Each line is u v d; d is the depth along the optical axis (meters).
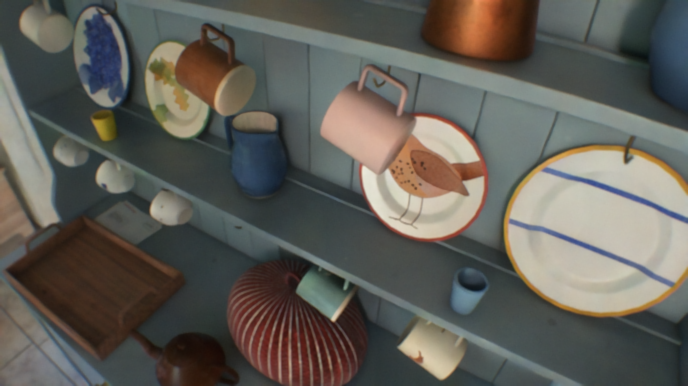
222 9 0.462
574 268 0.562
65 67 1.018
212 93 0.538
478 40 0.356
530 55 0.387
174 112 0.878
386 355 0.913
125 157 0.818
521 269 0.587
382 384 0.859
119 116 0.948
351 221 0.700
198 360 0.769
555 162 0.518
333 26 0.422
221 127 0.875
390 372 0.881
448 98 0.569
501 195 0.608
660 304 0.557
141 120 0.936
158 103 0.880
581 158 0.501
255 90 0.760
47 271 1.031
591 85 0.339
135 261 1.080
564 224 0.551
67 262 1.061
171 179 0.768
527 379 0.798
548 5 0.441
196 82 0.544
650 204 0.486
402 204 0.674
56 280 1.011
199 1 0.487
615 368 0.500
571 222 0.545
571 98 0.320
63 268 1.044
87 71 0.973
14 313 1.943
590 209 0.527
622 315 0.559
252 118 0.705
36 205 2.262
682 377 0.480
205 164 0.810
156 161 0.811
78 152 0.992
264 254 1.072
